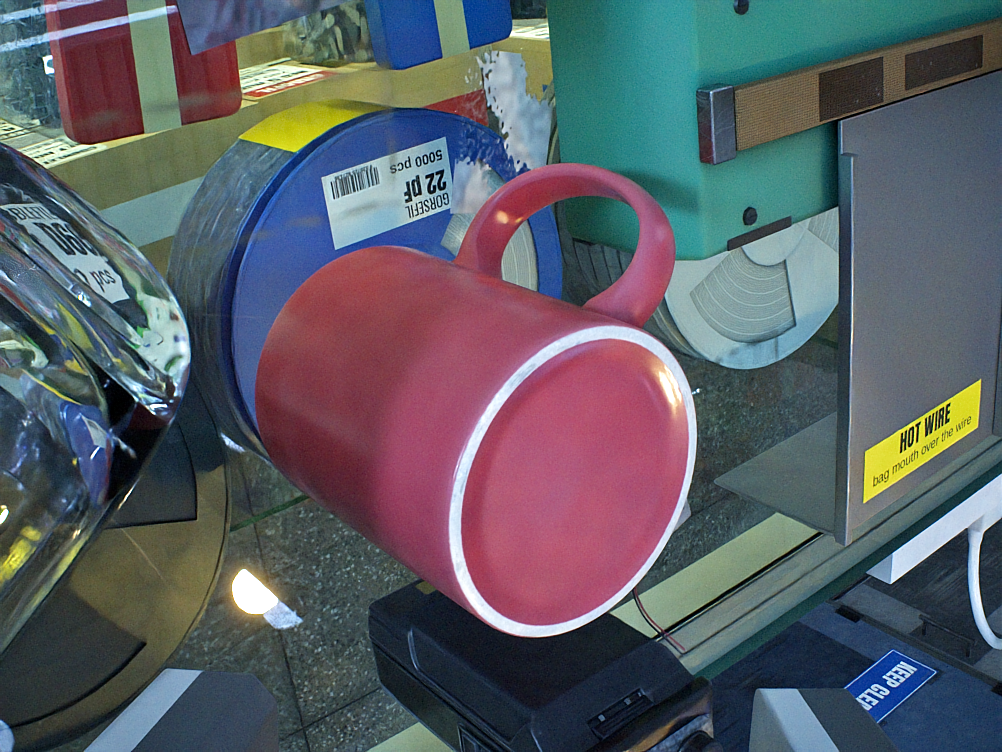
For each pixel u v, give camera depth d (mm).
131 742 75
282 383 325
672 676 343
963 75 405
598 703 331
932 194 412
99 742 74
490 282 313
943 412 457
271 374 330
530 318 284
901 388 433
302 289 336
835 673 1976
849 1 365
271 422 332
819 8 357
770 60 349
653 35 330
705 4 326
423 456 274
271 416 331
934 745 1784
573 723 326
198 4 293
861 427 422
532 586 292
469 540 274
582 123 363
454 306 298
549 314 285
